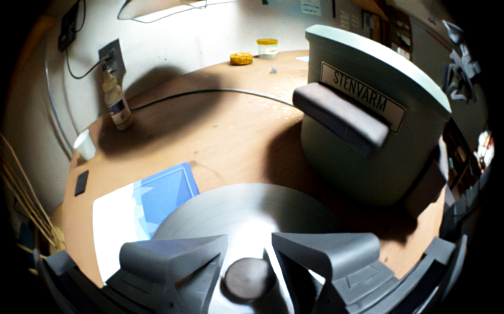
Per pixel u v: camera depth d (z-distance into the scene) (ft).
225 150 0.676
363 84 0.243
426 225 0.252
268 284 0.227
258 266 0.257
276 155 0.637
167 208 0.493
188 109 0.936
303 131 0.568
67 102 0.761
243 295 0.212
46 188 0.683
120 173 0.619
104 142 0.815
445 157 0.165
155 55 1.211
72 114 0.881
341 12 1.848
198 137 0.746
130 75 1.174
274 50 1.479
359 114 0.227
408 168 0.246
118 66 0.942
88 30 0.503
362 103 0.266
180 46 1.296
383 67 0.177
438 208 0.252
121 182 0.582
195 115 0.880
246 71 1.315
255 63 1.479
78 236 0.334
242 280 0.234
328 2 1.612
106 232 0.396
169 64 1.353
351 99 0.262
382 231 0.352
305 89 0.287
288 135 0.712
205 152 0.676
